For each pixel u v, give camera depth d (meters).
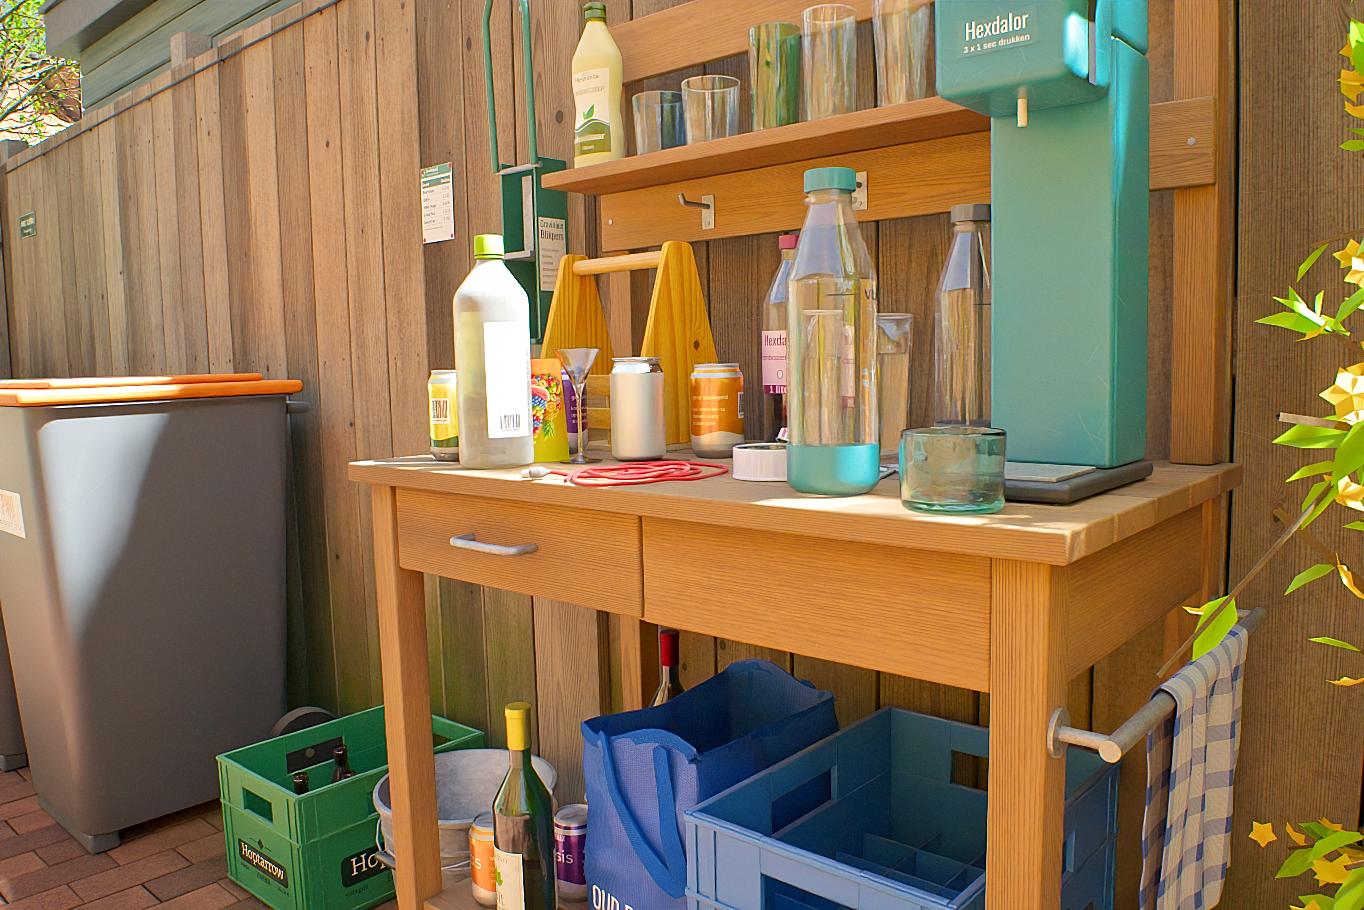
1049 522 0.739
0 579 2.158
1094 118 0.872
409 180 2.080
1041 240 0.915
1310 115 1.027
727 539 0.931
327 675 2.498
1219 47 1.014
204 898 1.866
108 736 2.013
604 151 1.477
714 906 1.008
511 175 1.747
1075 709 1.257
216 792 2.197
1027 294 0.928
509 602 1.986
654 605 1.000
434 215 2.030
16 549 2.036
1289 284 1.056
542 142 1.759
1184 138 1.027
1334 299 1.030
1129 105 0.891
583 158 1.495
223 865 1.993
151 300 3.017
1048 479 0.824
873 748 1.286
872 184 1.274
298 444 2.485
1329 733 1.067
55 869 1.969
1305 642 1.077
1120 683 1.216
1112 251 0.876
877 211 1.273
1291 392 1.065
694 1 1.432
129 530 2.011
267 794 1.772
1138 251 0.924
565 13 1.693
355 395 2.289
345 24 2.189
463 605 2.090
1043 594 0.732
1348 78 0.691
